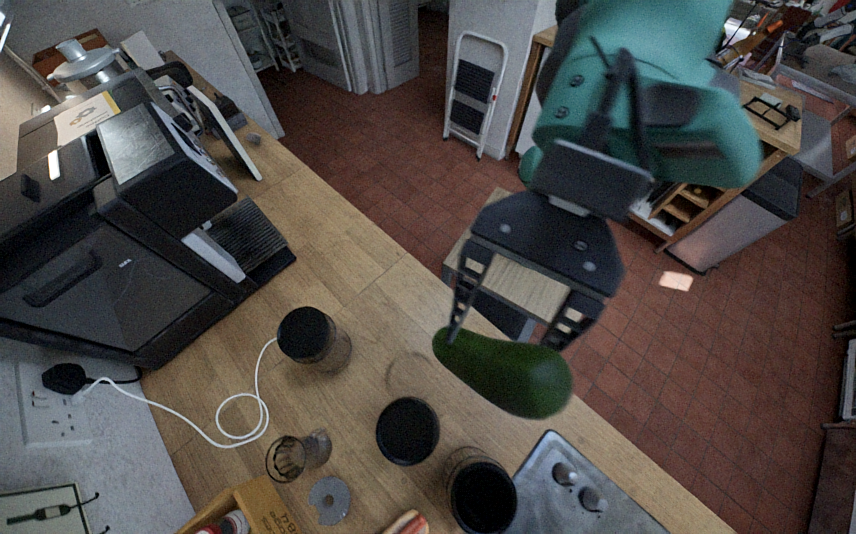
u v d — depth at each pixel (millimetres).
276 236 637
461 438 471
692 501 397
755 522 953
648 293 1539
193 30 1488
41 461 280
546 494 417
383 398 509
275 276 646
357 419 490
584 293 187
